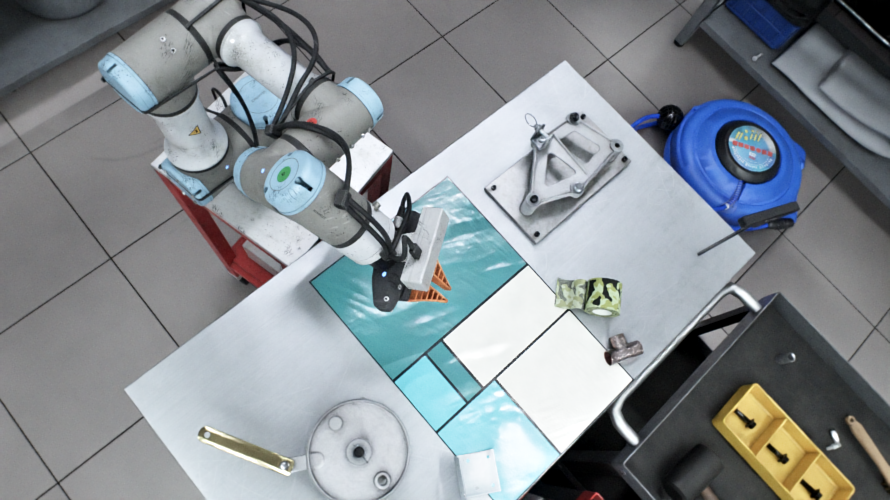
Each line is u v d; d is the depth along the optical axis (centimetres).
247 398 87.7
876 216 221.9
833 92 206.4
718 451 103.3
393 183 199.4
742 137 199.3
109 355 170.8
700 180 197.6
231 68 73.6
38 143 187.2
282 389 88.7
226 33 69.4
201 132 81.1
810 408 108.1
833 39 218.8
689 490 95.2
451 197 101.9
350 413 84.4
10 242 176.7
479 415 91.4
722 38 216.1
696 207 108.0
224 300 180.1
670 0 240.7
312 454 81.9
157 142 192.6
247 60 69.9
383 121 206.0
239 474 84.4
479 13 225.7
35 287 173.8
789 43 219.9
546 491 114.8
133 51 66.4
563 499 103.6
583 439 133.1
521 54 222.4
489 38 222.8
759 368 109.1
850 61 213.6
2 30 179.1
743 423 105.1
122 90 67.6
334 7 217.8
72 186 184.4
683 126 205.9
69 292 174.7
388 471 82.7
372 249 64.2
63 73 195.6
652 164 109.5
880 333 207.1
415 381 91.6
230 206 107.1
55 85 193.9
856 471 105.6
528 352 95.4
